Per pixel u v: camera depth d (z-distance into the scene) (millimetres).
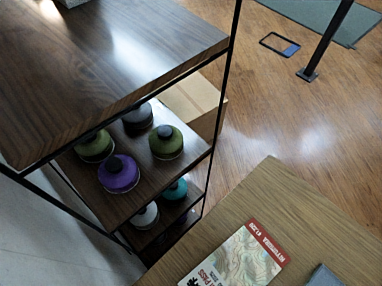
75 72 295
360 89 1976
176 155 592
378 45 2308
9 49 314
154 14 369
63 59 307
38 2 377
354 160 1609
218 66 2072
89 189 548
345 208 1429
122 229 847
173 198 845
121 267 604
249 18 2487
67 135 254
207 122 1434
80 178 562
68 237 388
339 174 1549
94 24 350
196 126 1386
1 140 240
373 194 1482
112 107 274
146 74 297
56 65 301
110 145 585
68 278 275
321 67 2108
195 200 912
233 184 1488
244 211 532
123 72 298
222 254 479
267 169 590
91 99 272
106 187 520
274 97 1896
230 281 454
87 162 585
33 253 243
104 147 564
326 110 1840
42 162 249
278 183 571
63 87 281
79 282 295
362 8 2659
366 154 1638
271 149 1635
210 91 1423
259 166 594
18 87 279
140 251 816
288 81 1999
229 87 1940
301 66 2107
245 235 499
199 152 610
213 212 529
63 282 256
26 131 246
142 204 540
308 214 533
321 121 1781
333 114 1821
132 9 374
